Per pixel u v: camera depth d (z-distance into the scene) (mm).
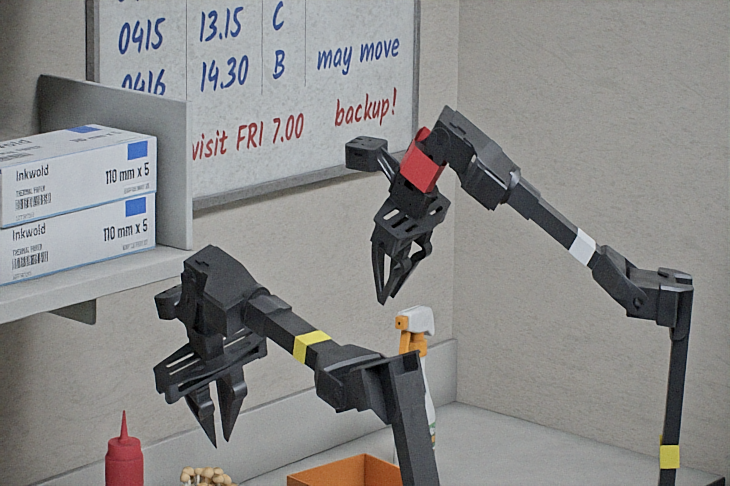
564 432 3687
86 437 3164
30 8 2986
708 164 3452
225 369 2795
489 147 2769
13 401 3046
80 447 3157
